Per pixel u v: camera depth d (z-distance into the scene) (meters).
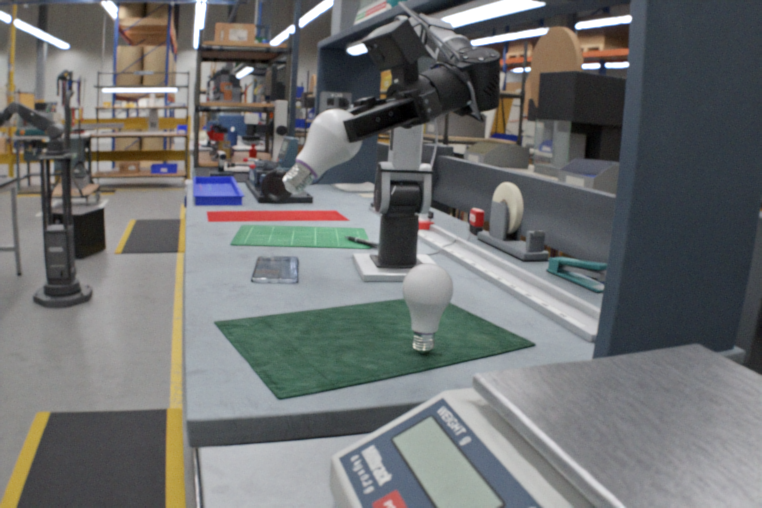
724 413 0.354
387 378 0.651
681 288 0.701
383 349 0.728
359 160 2.335
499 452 0.357
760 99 0.677
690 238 0.686
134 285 3.853
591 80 2.846
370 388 0.627
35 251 4.549
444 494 0.343
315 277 1.032
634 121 0.628
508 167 3.448
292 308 0.865
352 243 1.300
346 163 2.322
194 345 0.705
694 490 0.271
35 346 2.730
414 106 0.630
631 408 0.364
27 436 1.935
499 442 0.367
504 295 0.988
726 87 0.653
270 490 0.438
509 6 0.940
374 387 0.630
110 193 7.767
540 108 3.155
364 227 1.500
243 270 1.048
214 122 4.817
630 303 0.677
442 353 0.725
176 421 2.185
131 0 8.272
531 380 0.405
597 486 0.280
